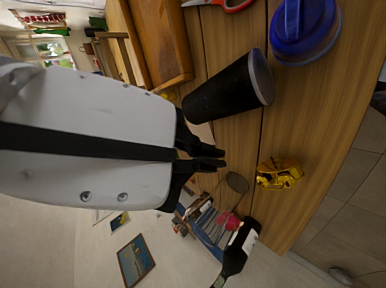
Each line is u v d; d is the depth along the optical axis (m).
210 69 0.296
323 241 0.889
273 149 0.262
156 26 0.354
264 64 0.185
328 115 0.167
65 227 1.659
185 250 1.442
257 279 1.071
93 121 0.063
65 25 2.159
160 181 0.077
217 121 0.357
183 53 0.299
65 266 1.234
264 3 0.164
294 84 0.185
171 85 0.390
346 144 0.162
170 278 1.201
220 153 0.130
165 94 0.431
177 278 1.194
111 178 0.061
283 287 0.963
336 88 0.148
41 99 0.051
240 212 0.471
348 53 0.124
